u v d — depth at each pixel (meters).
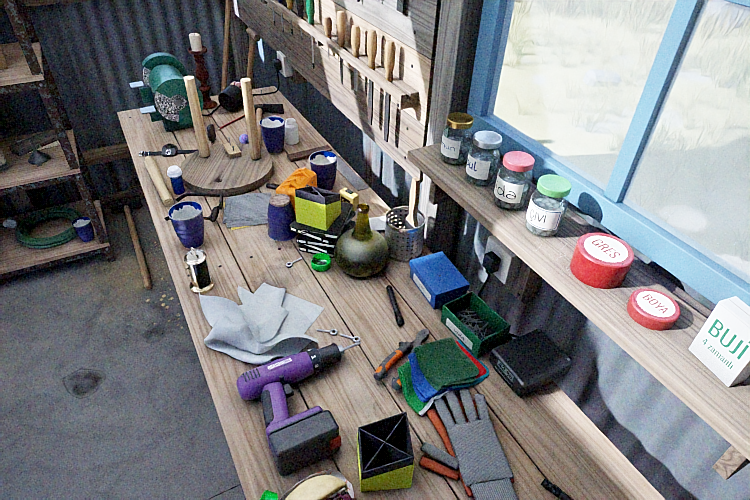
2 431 1.910
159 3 2.575
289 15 1.800
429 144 1.311
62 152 2.410
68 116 2.690
